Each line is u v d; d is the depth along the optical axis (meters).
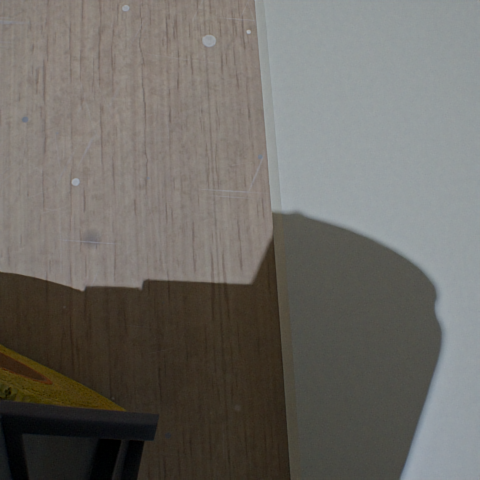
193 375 0.226
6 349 0.218
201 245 0.236
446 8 0.174
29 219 0.236
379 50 0.175
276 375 0.228
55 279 0.232
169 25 0.255
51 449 0.085
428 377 0.156
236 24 0.257
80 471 0.103
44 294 0.230
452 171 0.165
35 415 0.072
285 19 0.182
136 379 0.225
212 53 0.253
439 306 0.159
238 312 0.232
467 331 0.157
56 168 0.240
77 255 0.234
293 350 0.163
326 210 0.169
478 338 0.156
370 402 0.157
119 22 0.255
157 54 0.252
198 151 0.244
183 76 0.251
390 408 0.156
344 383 0.159
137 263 0.234
